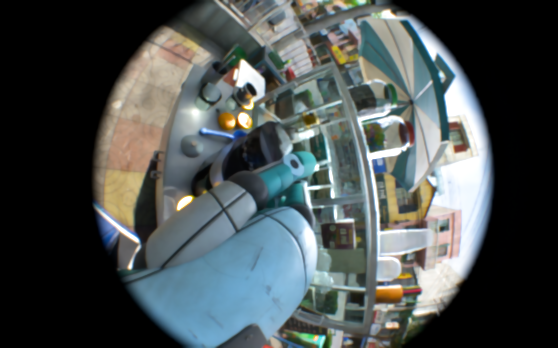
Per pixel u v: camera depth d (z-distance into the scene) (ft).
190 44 2.653
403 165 4.670
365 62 4.710
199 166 1.091
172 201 0.810
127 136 1.500
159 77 2.010
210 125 1.238
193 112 1.046
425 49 0.999
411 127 1.022
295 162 0.305
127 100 1.339
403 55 2.097
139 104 1.667
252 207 0.173
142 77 1.542
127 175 1.521
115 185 1.238
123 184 1.417
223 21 2.799
